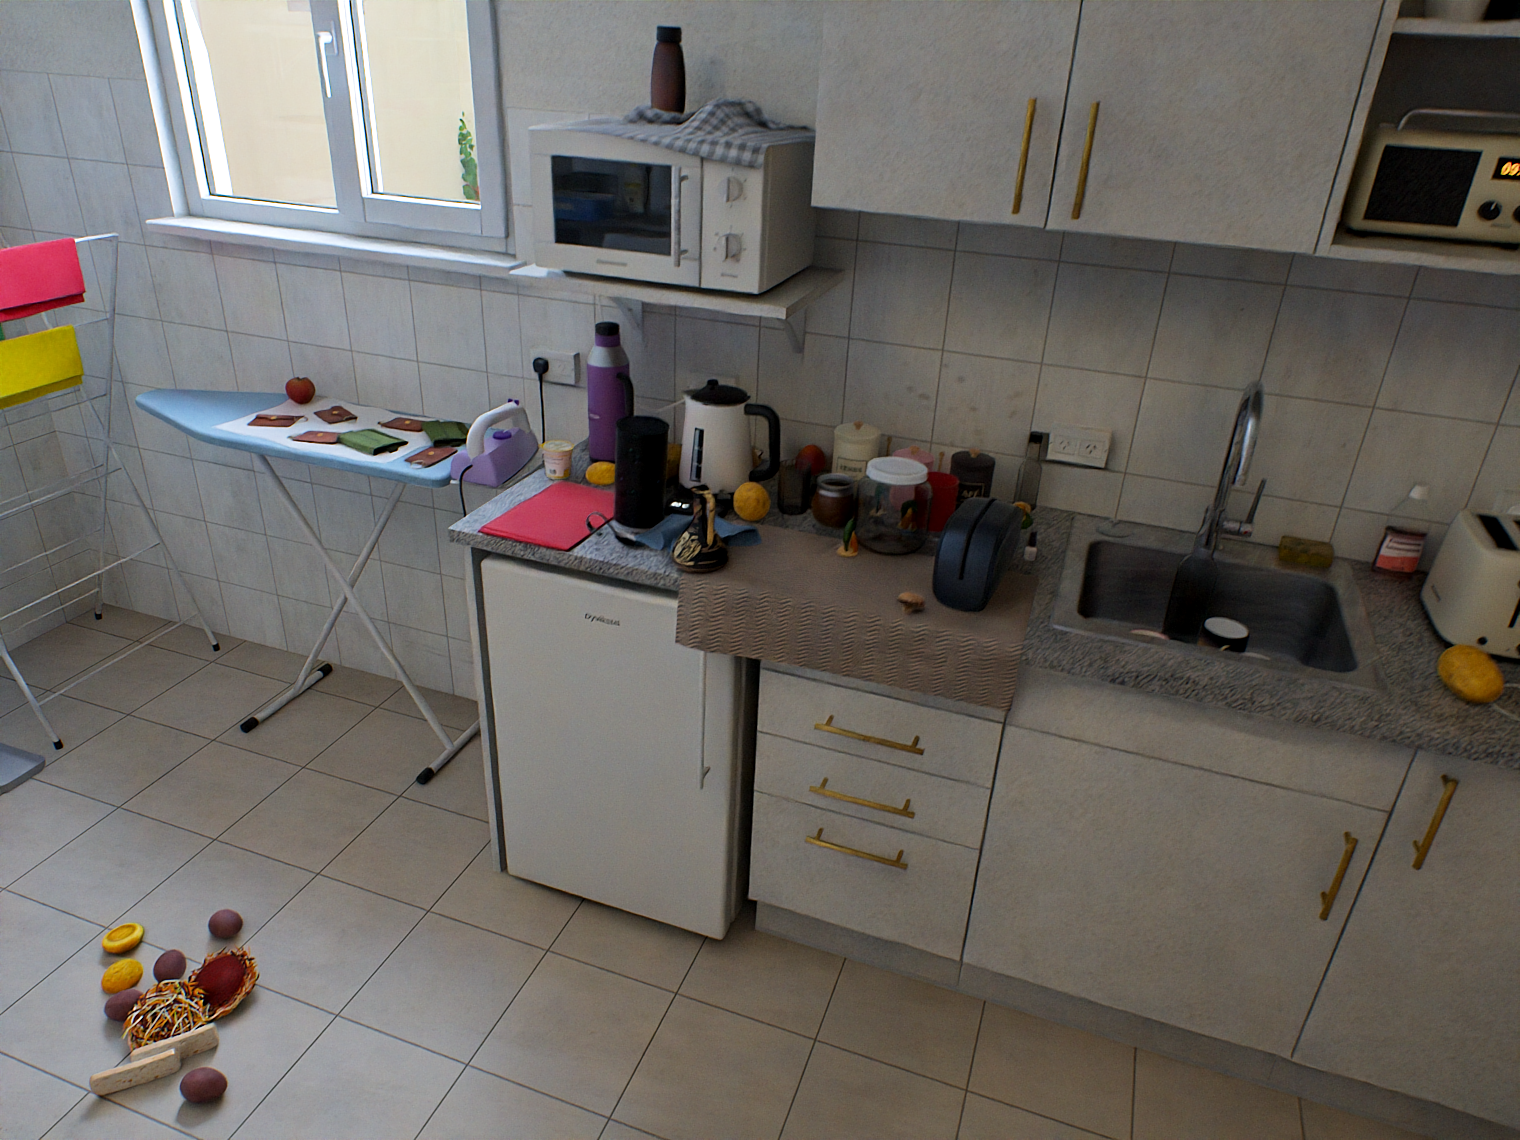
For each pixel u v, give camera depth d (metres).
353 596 2.693
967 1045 2.070
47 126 2.699
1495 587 1.662
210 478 3.036
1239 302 1.923
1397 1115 1.941
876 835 2.002
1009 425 2.166
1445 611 1.747
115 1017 2.009
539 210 1.918
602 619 1.964
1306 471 2.006
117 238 2.672
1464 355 1.837
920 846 1.977
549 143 1.857
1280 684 1.621
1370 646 1.731
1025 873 1.920
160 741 2.817
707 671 1.931
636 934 2.287
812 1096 1.956
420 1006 2.097
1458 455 1.906
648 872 2.211
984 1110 1.945
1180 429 2.053
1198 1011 1.917
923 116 1.685
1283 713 1.581
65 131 2.686
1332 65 1.475
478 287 2.461
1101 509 2.174
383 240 2.530
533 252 2.374
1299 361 1.930
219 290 2.732
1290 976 1.818
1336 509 2.016
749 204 1.780
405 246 2.476
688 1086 1.963
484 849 2.502
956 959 2.065
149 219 2.712
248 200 2.668
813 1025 2.096
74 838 2.477
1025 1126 1.920
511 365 2.521
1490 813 1.577
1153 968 1.911
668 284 1.951
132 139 2.624
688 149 1.760
